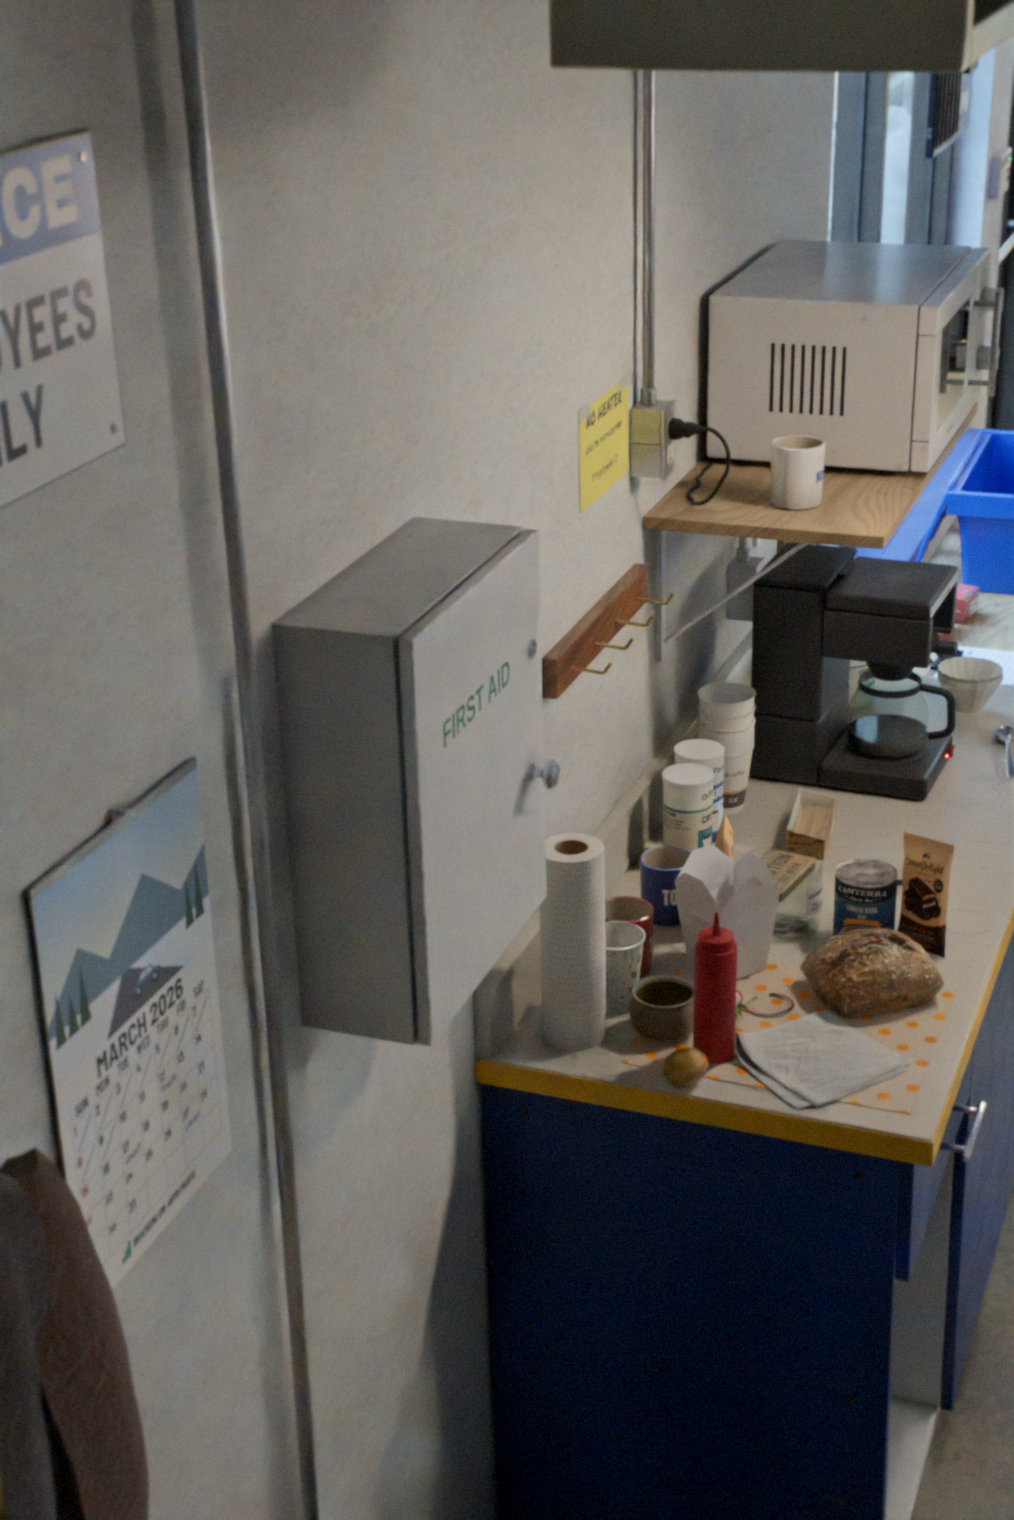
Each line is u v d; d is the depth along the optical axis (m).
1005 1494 3.388
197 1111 2.103
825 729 3.599
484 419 2.612
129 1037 1.957
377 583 2.238
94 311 1.760
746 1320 2.884
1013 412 7.281
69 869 1.823
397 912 2.223
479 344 2.567
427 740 2.159
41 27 1.662
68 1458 1.746
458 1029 2.790
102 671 1.848
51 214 1.688
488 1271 3.028
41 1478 1.684
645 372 3.138
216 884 2.096
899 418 3.369
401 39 2.264
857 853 3.383
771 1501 2.990
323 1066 2.395
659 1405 2.993
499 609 2.307
